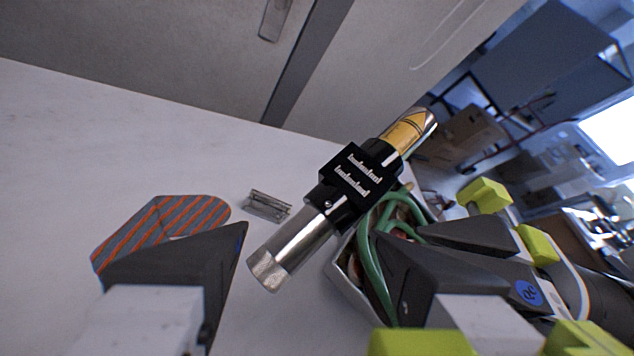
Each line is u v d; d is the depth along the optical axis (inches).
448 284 2.73
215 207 13.71
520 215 123.37
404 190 19.97
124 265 2.41
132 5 15.83
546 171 130.88
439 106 152.66
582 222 61.11
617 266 6.23
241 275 12.67
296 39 19.43
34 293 8.76
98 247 10.10
